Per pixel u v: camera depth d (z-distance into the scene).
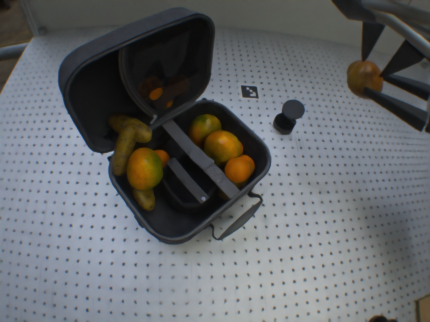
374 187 0.628
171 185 0.558
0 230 0.458
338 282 0.498
